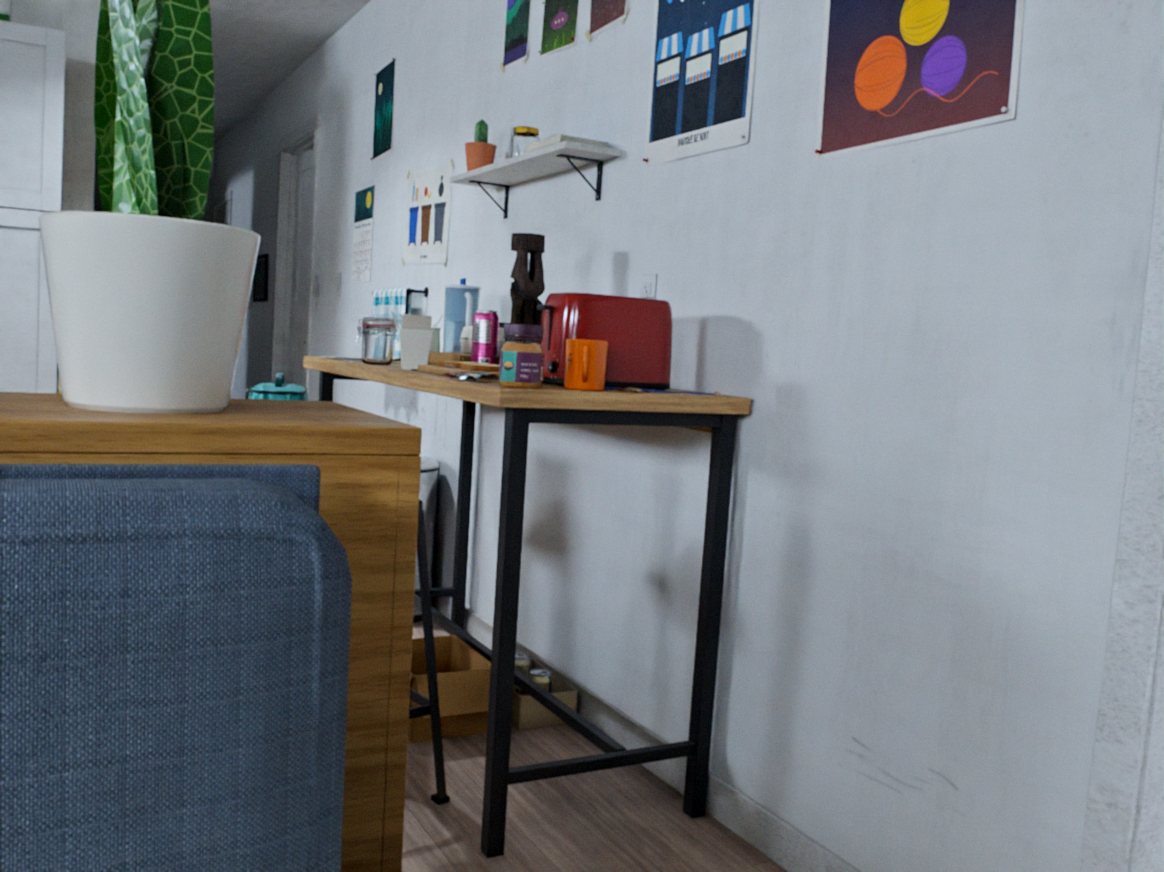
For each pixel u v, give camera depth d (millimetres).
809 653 1956
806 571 1968
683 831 2128
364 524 707
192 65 728
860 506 1843
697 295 2303
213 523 507
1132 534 1367
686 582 2326
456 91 3636
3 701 452
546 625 2946
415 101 4026
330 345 5104
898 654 1756
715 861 2009
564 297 2060
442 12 3776
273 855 525
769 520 2069
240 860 513
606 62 2684
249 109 7075
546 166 2828
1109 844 1386
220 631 501
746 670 2127
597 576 2687
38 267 4070
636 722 2493
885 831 1774
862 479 1839
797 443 1997
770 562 2064
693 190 2323
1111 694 1390
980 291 1614
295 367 6167
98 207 10116
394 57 4269
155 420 650
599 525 2682
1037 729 1508
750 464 2126
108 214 660
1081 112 1458
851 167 1874
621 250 2602
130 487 502
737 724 2151
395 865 746
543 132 3010
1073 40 1469
